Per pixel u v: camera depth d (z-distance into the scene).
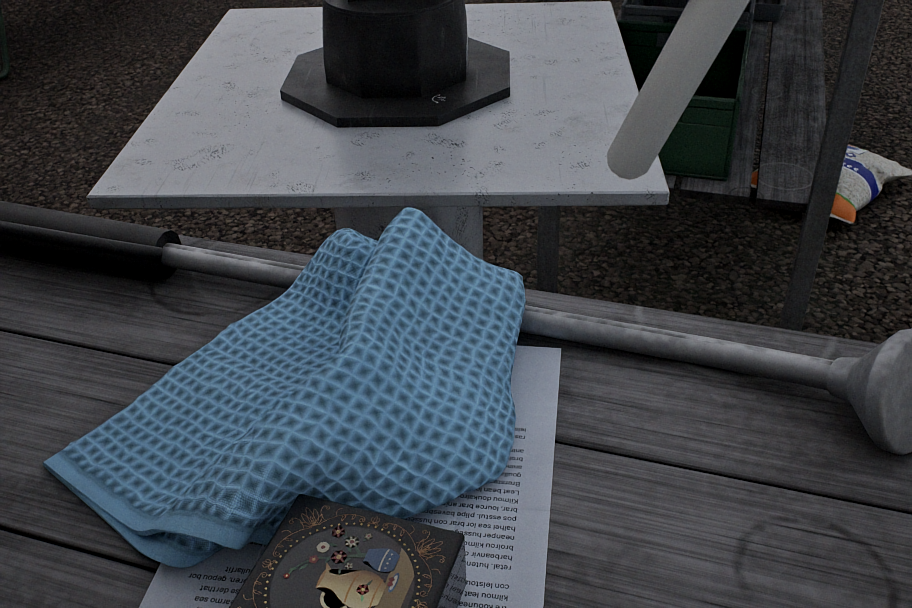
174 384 0.472
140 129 0.752
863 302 1.943
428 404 0.407
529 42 0.885
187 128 0.750
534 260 2.124
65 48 3.437
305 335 0.493
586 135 0.711
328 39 0.766
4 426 0.465
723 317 1.918
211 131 0.744
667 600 0.366
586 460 0.431
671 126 0.290
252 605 0.333
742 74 1.743
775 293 1.981
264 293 0.554
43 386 0.490
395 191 0.649
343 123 0.738
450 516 0.405
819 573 0.374
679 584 0.372
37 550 0.399
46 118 2.905
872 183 2.204
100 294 0.560
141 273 0.565
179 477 0.422
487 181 0.656
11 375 0.499
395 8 0.730
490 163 0.679
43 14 3.788
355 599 0.333
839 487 0.411
